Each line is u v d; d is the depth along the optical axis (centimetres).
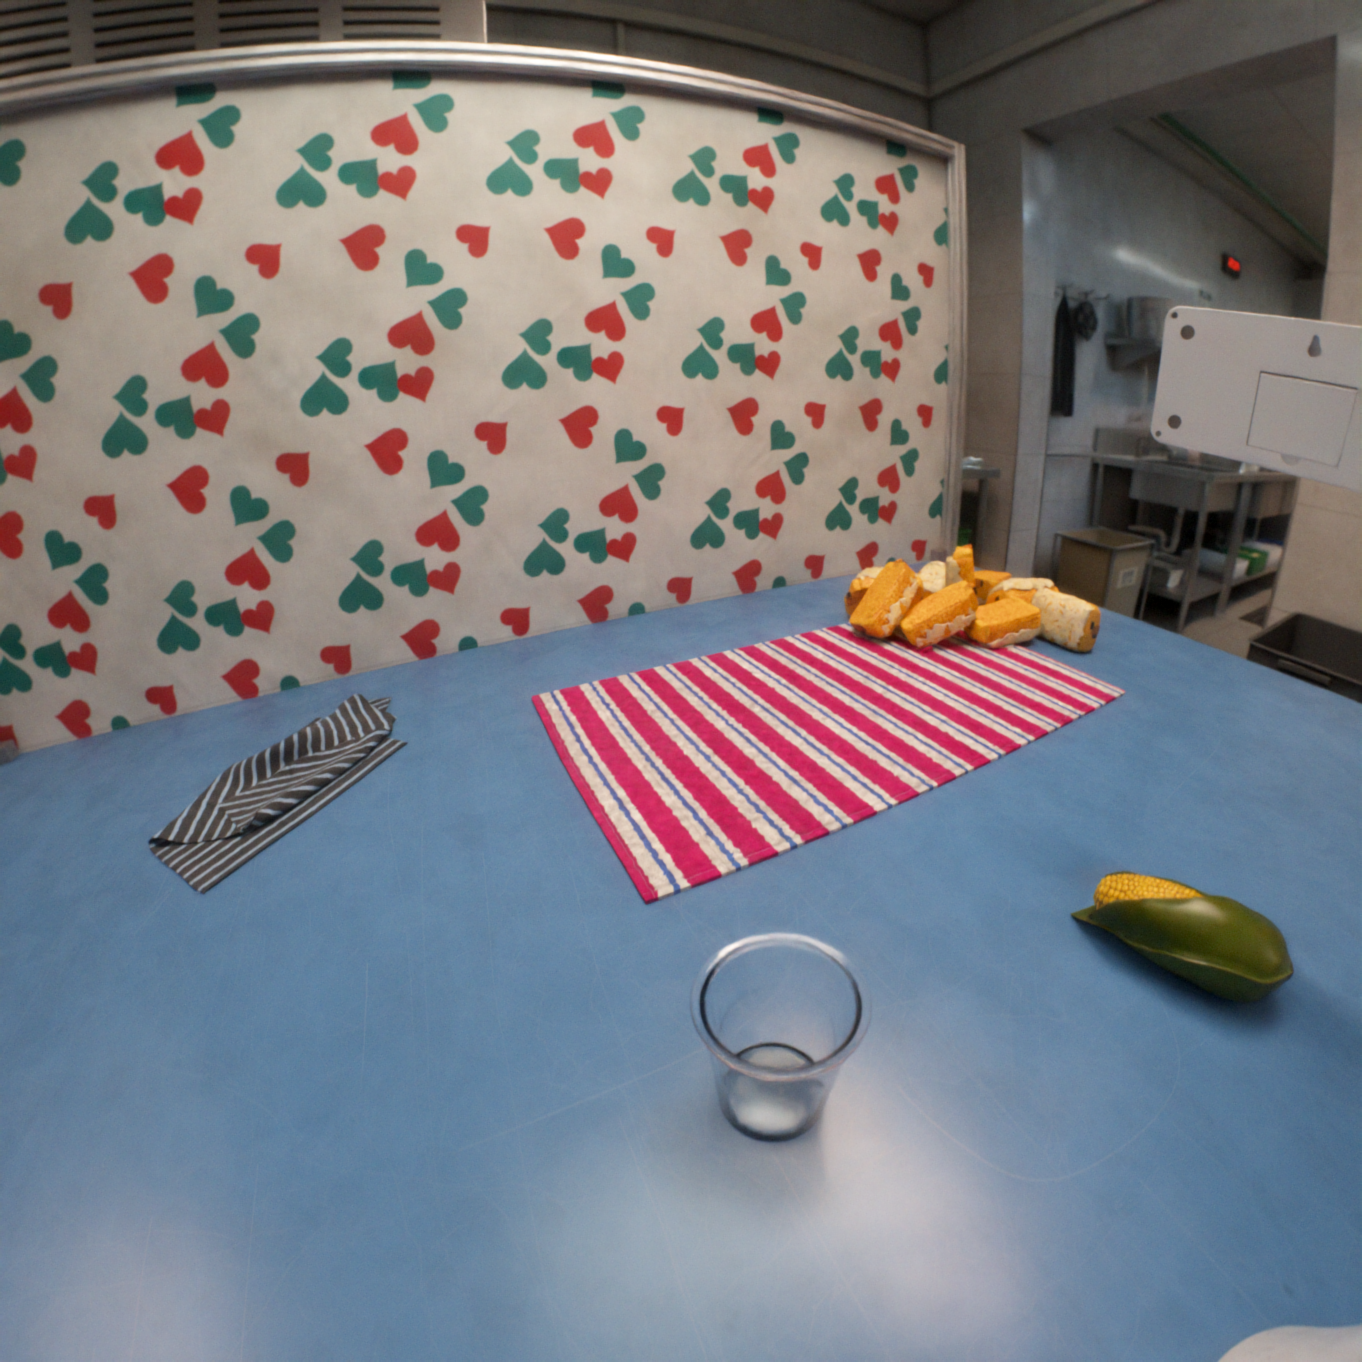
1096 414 281.6
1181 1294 16.0
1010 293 184.1
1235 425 30.4
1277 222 262.4
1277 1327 13.4
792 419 103.9
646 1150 26.7
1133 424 299.4
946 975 35.5
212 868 46.4
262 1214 21.7
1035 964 35.1
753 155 82.9
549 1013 35.1
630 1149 26.8
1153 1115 24.0
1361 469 24.4
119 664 70.6
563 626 99.9
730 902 43.7
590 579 99.0
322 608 82.2
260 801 55.6
